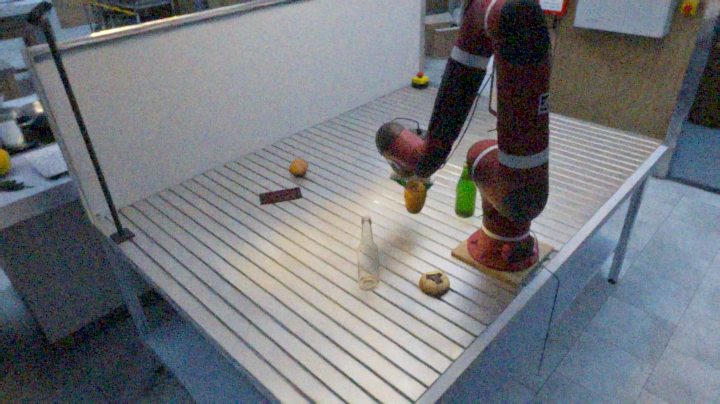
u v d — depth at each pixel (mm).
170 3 7034
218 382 1806
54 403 2028
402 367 1156
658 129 3219
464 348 1204
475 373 1793
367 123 2373
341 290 1388
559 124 2273
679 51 2960
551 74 3568
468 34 1066
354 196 1811
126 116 1707
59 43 1468
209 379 1819
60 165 1813
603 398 1944
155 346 1964
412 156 1247
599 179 1843
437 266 1459
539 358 2120
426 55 6002
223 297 1384
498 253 1414
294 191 1850
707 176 3337
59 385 2103
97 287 2246
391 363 1182
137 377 2121
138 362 2190
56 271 2085
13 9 4831
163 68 1743
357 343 1223
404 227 1647
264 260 1516
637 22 2923
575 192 1773
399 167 1324
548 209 1697
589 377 2029
